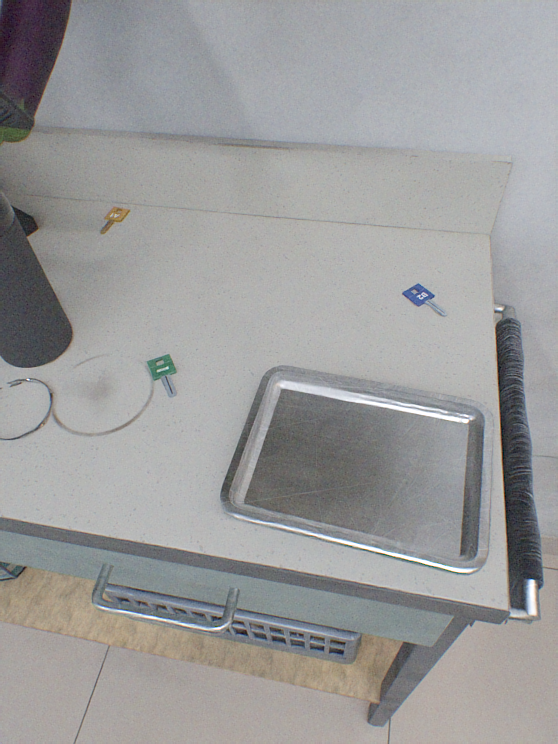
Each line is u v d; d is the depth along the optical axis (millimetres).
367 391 485
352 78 539
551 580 1224
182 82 575
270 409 486
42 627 949
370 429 470
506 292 708
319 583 408
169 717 1092
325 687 876
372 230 644
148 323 565
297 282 595
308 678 884
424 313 558
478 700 1089
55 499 447
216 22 523
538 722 1064
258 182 633
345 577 399
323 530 402
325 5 495
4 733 1090
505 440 582
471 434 462
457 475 441
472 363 516
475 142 565
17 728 1093
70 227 671
